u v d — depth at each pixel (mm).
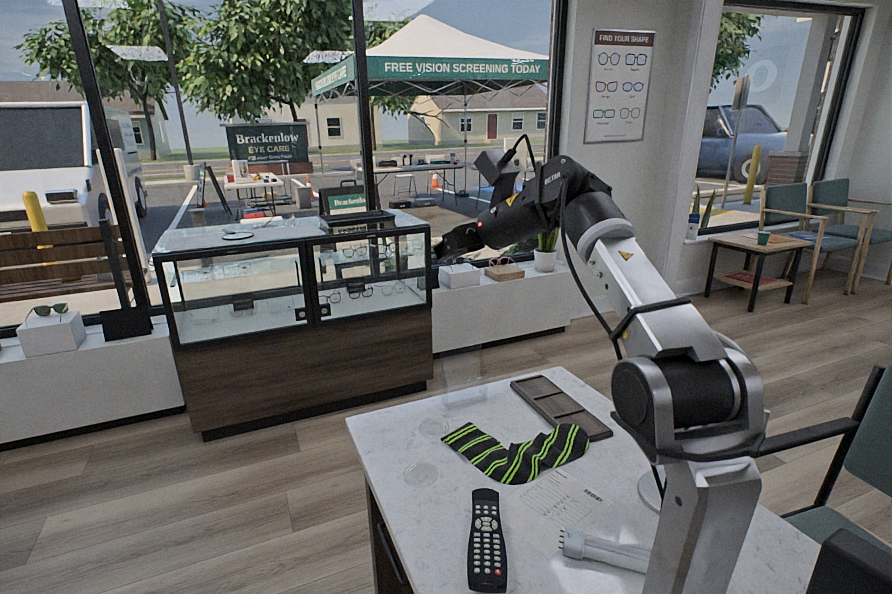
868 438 1088
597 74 2970
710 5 2896
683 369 363
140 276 2445
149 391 2345
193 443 2224
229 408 2190
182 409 2463
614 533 754
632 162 3293
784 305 3614
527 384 1173
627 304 411
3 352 2176
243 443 2212
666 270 3460
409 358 2470
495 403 1118
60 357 2153
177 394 2400
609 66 2984
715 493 335
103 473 2044
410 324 2410
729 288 4013
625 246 450
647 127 3249
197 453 2153
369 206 2780
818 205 3875
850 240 3621
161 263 1881
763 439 358
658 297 404
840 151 4091
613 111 3098
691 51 2990
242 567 1579
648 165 3353
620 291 420
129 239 2375
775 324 3289
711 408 357
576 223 479
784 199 3832
